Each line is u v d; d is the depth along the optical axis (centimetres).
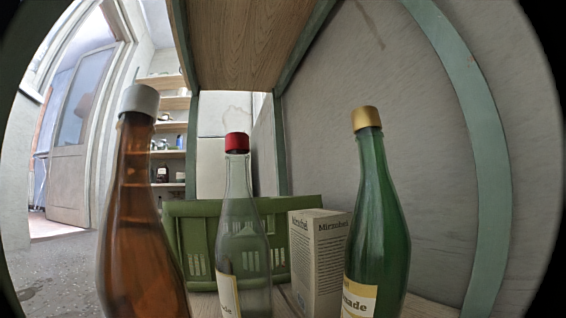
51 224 75.2
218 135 145.3
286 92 78.0
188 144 67.2
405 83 21.3
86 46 138.1
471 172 12.0
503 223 5.2
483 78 6.7
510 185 5.0
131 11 109.5
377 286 10.5
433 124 17.5
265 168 124.3
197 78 67.5
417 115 20.1
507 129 6.7
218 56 56.4
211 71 64.5
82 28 104.5
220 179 139.1
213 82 72.2
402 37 19.2
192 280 25.1
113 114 133.2
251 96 223.6
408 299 15.3
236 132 20.5
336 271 16.6
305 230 19.6
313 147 54.9
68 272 30.0
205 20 39.4
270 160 109.9
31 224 50.3
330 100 44.0
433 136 17.7
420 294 16.0
